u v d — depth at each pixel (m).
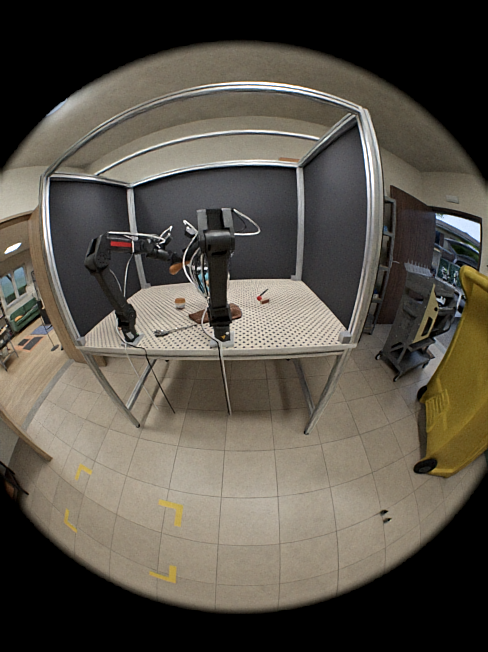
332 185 0.584
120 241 0.506
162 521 0.497
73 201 0.467
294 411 1.212
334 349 0.623
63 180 0.325
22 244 1.942
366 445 0.842
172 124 0.983
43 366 1.519
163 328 0.758
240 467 0.867
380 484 0.550
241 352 0.620
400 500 0.362
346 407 1.163
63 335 1.447
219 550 0.371
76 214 0.526
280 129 1.093
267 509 0.611
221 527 0.514
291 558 0.287
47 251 0.390
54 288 0.477
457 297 2.137
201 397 1.372
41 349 1.894
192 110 0.786
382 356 1.607
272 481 0.770
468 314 0.458
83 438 0.863
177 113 0.783
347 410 1.137
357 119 0.177
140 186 0.928
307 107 0.677
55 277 0.474
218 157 1.347
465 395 0.337
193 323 0.785
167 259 0.785
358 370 1.490
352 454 0.818
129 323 0.609
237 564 0.281
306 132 1.074
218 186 0.979
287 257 1.251
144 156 1.240
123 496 0.576
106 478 0.648
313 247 0.983
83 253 0.663
